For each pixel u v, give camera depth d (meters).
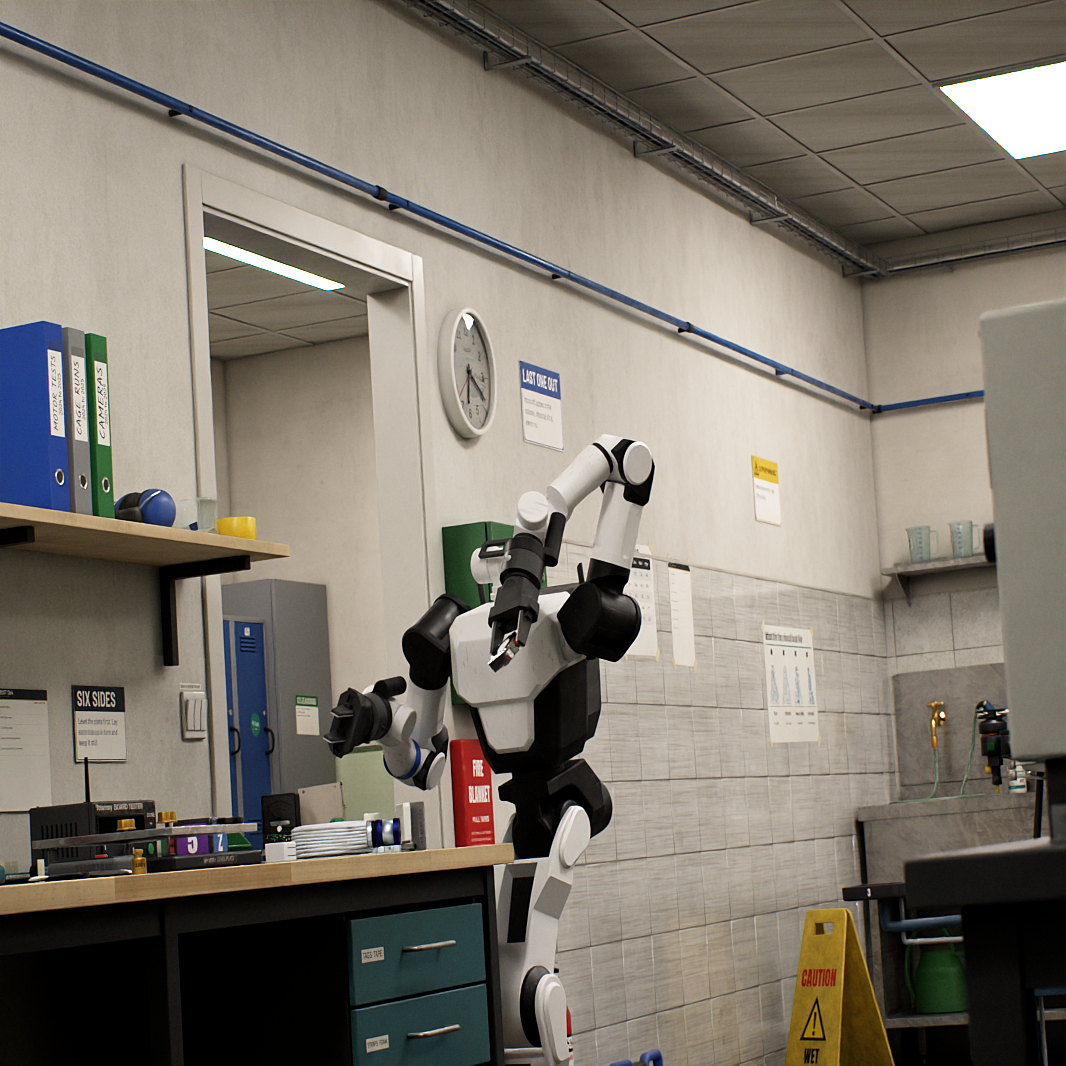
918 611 10.753
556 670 5.452
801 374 9.835
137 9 5.662
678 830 8.327
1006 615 1.872
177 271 5.722
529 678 5.449
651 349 8.489
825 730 9.903
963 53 8.278
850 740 10.200
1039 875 1.702
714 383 9.050
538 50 7.805
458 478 7.000
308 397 12.039
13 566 5.045
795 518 9.787
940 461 10.746
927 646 10.729
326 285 10.767
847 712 10.197
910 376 10.820
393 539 6.788
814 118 8.893
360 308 11.338
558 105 7.917
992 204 10.398
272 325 11.537
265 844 4.948
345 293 11.016
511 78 7.591
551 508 5.388
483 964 5.197
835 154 9.399
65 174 5.339
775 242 9.861
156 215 5.660
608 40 7.824
